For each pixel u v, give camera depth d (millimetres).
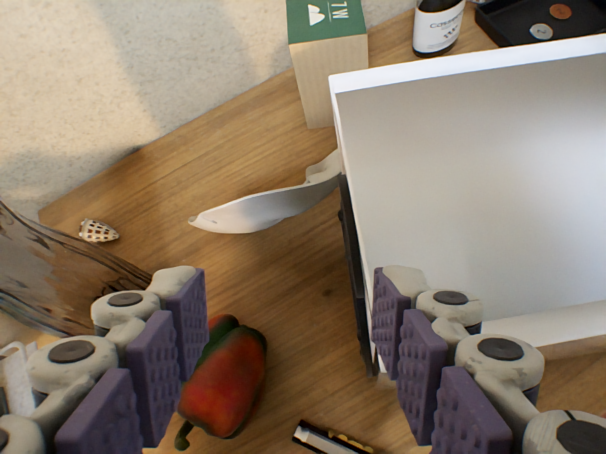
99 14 330
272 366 363
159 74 409
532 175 168
